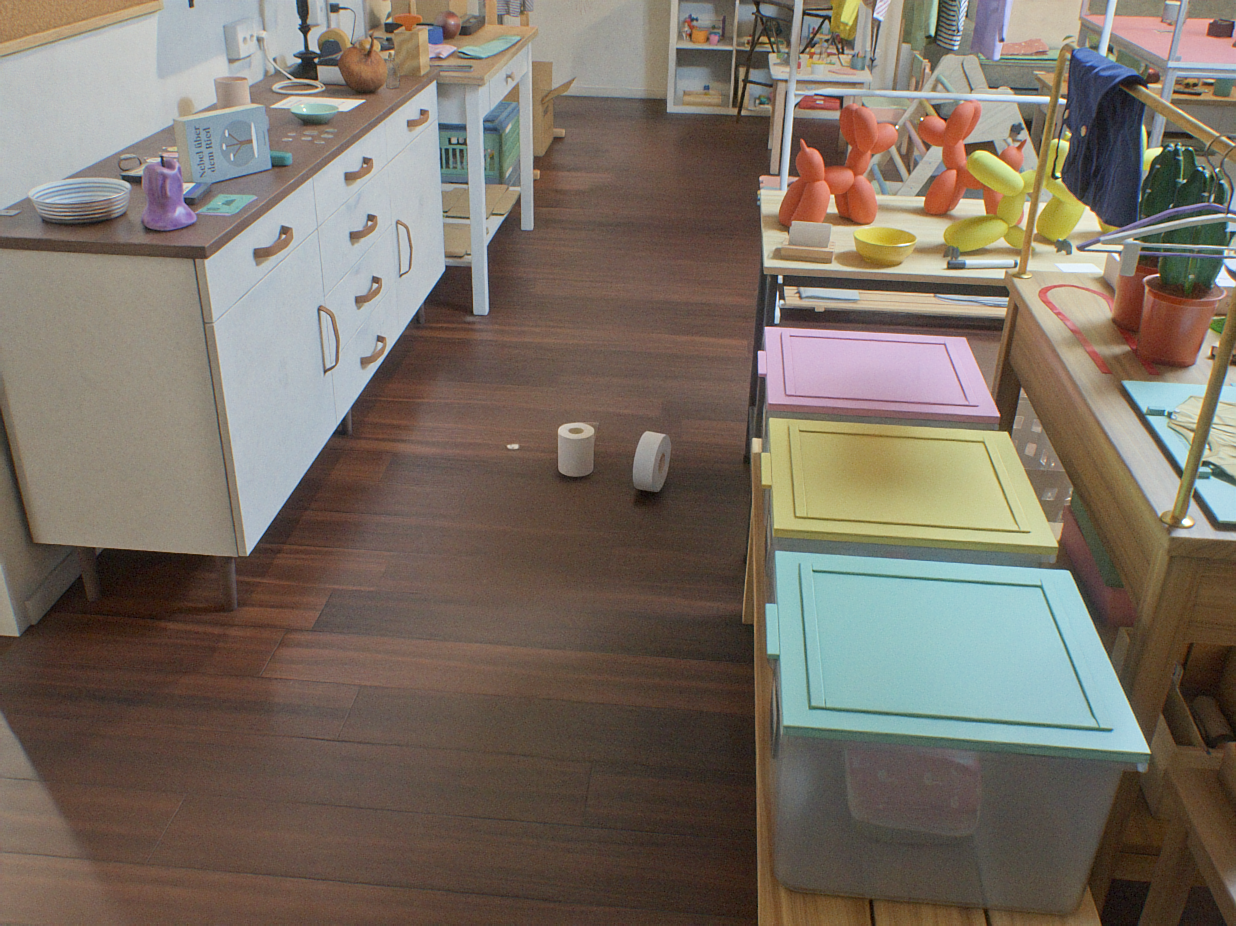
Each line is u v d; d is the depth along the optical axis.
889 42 7.247
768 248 2.457
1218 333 1.969
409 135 3.414
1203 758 1.641
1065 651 1.358
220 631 2.448
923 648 1.357
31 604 2.434
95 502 2.358
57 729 2.173
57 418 2.276
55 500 2.364
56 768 2.084
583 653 2.409
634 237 4.913
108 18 2.580
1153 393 1.719
